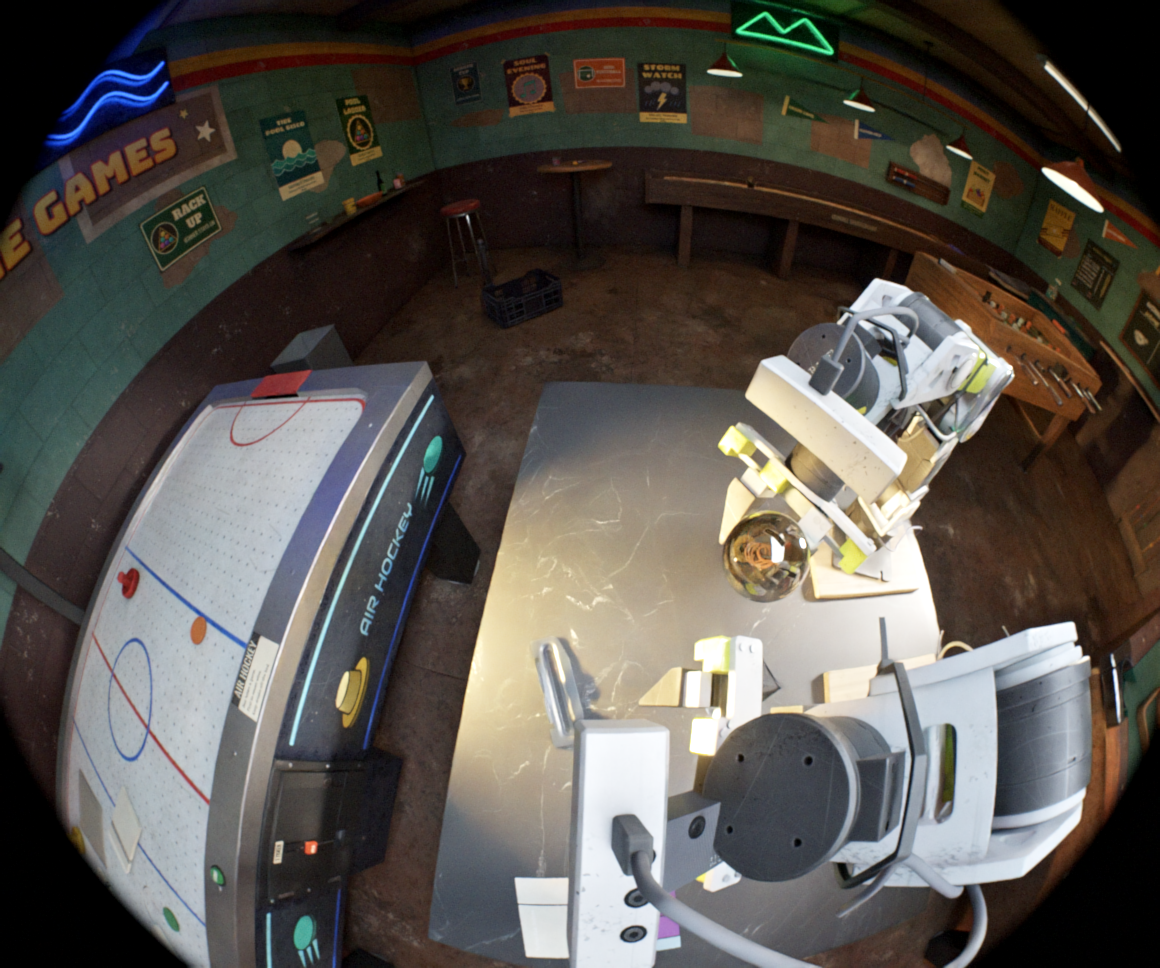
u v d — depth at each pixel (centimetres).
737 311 242.2
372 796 56.7
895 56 101.5
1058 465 130.7
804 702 41.0
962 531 121.1
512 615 53.7
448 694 107.2
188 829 18.2
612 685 46.3
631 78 200.7
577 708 44.1
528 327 240.7
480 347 230.4
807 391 15.8
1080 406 79.6
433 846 72.8
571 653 49.6
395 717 101.2
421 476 87.5
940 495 135.3
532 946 21.4
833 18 96.2
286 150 121.8
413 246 285.8
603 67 194.6
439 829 77.1
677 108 217.7
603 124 240.9
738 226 299.4
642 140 249.0
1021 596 91.8
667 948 20.2
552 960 19.7
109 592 46.5
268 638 43.3
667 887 6.1
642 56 181.5
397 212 249.7
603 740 8.3
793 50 141.4
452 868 29.3
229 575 52.6
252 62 61.1
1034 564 98.2
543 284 264.2
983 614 94.6
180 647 41.5
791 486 27.6
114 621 41.4
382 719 100.4
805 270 300.1
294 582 49.8
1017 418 163.9
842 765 6.2
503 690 46.6
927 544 121.4
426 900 58.7
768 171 246.2
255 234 128.0
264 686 38.2
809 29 117.9
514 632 52.0
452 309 272.2
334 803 43.6
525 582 56.9
